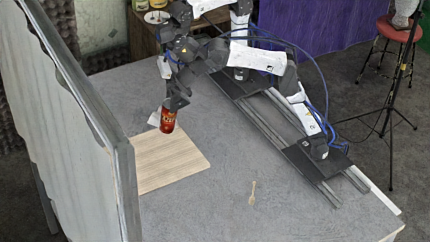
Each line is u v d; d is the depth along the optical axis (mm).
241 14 2025
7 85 1898
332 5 3781
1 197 2951
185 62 1698
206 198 1867
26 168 3129
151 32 2803
